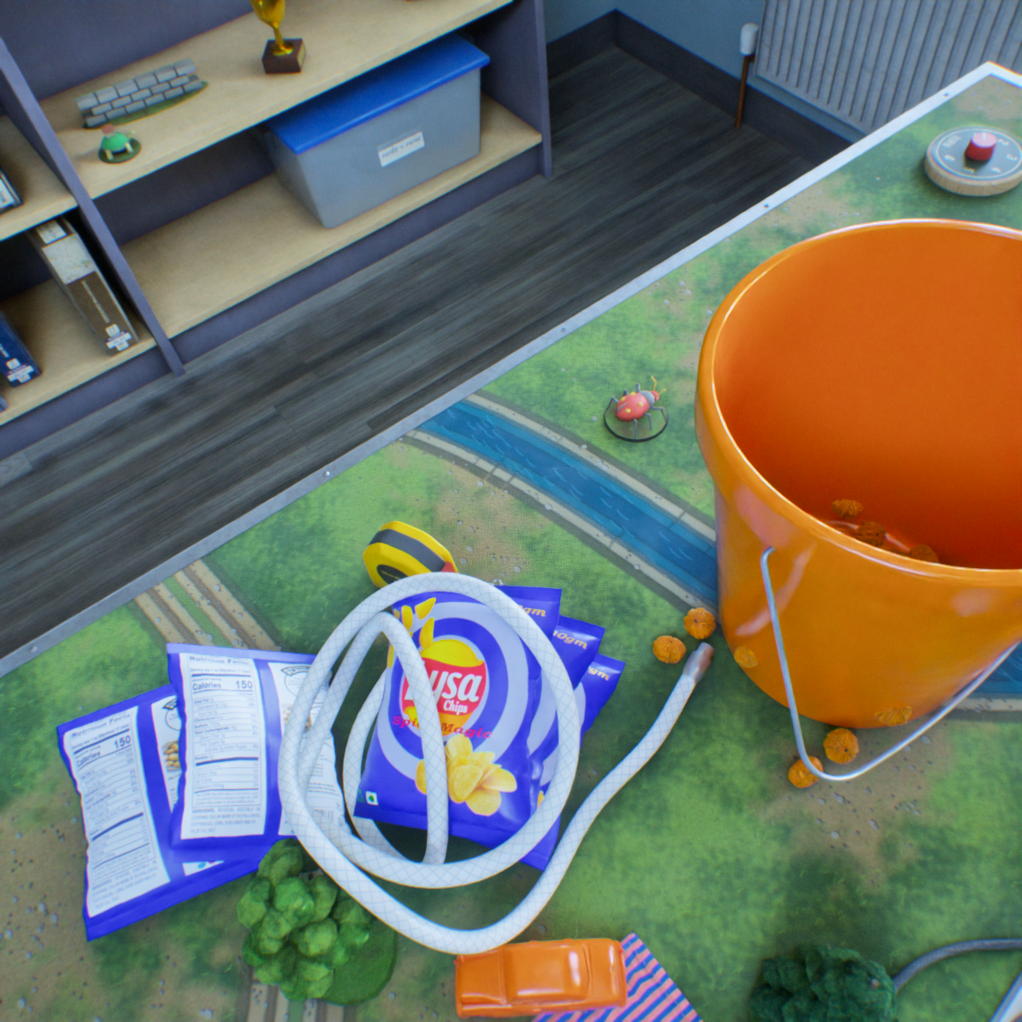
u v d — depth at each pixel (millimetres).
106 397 2171
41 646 784
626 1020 595
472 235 2421
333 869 537
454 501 834
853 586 474
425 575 623
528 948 589
